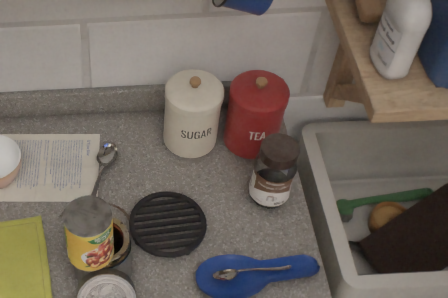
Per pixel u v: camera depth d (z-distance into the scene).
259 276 1.185
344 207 1.526
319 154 1.435
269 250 1.229
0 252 1.242
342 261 1.279
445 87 1.070
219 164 1.351
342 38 1.174
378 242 1.438
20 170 1.357
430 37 1.071
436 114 1.061
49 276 1.206
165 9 1.262
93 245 1.041
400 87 1.080
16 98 1.398
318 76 1.412
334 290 1.311
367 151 1.530
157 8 1.259
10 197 1.317
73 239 1.039
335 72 1.368
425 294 1.271
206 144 1.339
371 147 1.520
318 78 1.417
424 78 1.090
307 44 1.343
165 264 1.218
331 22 1.301
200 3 1.254
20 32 1.291
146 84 1.411
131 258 1.228
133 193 1.315
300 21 1.297
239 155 1.356
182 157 1.365
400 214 1.471
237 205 1.290
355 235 1.523
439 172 1.602
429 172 1.601
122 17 1.278
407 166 1.579
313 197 1.413
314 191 1.404
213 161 1.356
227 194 1.307
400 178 1.612
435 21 1.053
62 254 1.237
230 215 1.277
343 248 1.296
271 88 1.269
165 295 1.181
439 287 1.252
